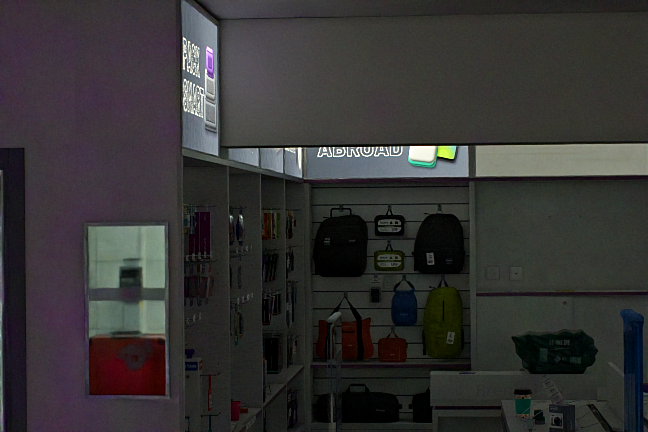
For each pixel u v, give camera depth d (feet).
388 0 21.032
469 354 36.201
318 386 36.449
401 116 22.619
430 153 35.557
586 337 30.735
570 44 22.447
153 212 19.212
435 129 22.584
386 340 36.093
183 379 19.475
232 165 24.008
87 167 19.270
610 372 27.411
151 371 19.175
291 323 33.917
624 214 35.947
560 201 36.049
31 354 19.322
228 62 22.796
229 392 23.519
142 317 19.182
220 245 23.524
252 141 22.772
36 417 19.318
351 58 22.669
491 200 36.161
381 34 22.638
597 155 35.291
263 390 28.302
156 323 19.170
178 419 19.193
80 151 19.276
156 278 19.169
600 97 22.417
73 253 19.283
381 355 36.083
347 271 35.988
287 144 22.736
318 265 36.037
